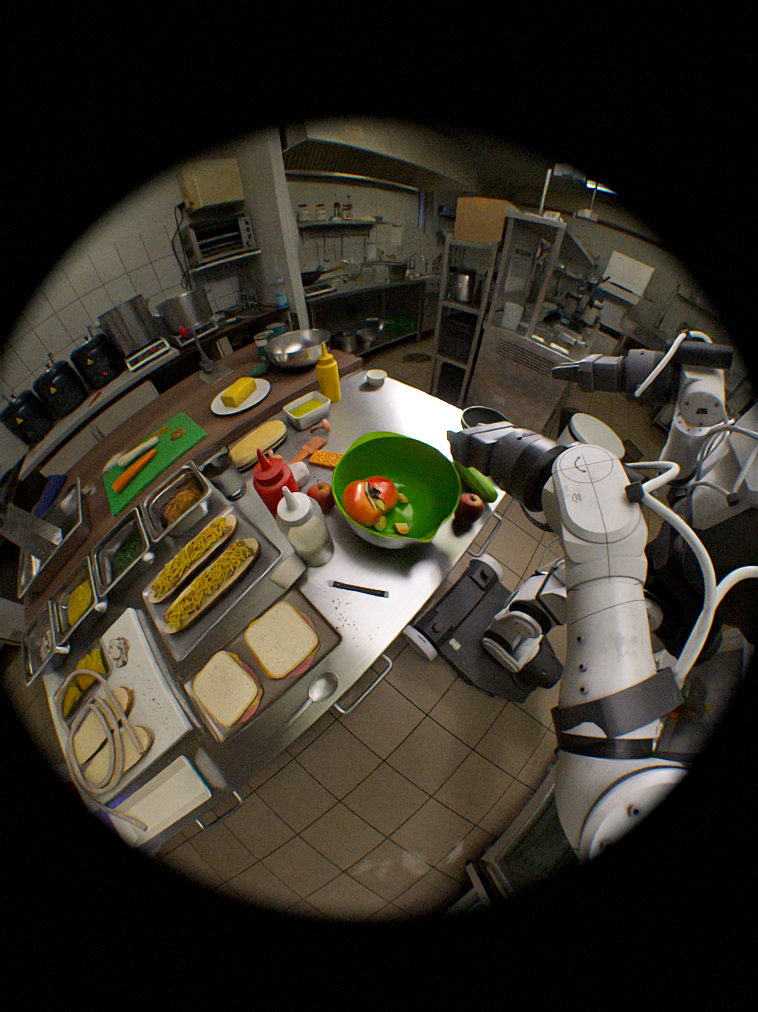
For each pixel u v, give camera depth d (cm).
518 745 83.8
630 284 160.5
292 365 71.6
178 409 72.7
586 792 6.3
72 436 94.8
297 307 159.3
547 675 74.0
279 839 61.5
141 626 38.7
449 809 70.4
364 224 173.0
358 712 98.8
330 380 65.6
